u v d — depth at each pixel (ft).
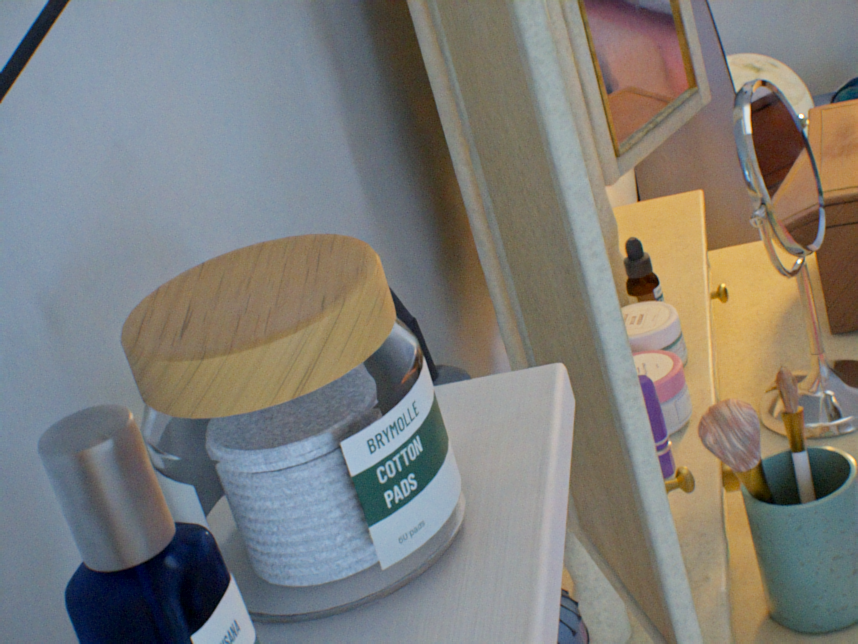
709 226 6.728
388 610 1.880
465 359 4.278
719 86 6.497
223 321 1.840
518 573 1.877
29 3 2.171
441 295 4.153
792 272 4.771
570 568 3.800
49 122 2.164
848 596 4.133
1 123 2.032
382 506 1.848
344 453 1.810
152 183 2.466
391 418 1.839
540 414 2.161
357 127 3.673
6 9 2.102
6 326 1.948
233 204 2.793
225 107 2.846
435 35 3.312
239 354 1.764
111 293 2.251
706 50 6.435
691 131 6.564
